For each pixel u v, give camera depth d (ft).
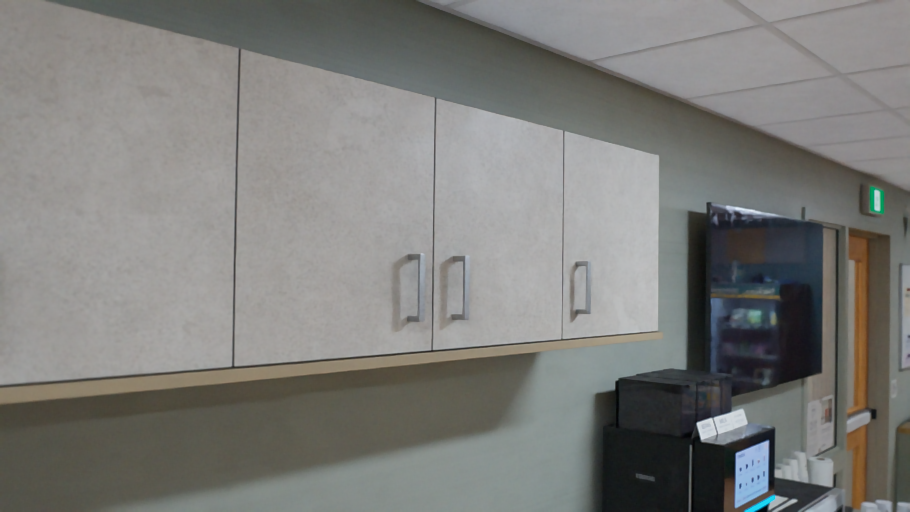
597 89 7.580
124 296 2.995
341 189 3.792
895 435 16.226
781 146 11.243
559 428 7.083
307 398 5.018
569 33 6.504
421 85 5.795
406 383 5.669
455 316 4.351
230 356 3.338
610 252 5.607
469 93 6.192
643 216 5.963
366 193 3.910
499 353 4.646
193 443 4.424
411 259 4.100
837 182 13.220
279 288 3.526
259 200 3.449
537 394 6.838
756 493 7.082
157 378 3.073
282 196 3.539
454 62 6.063
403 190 4.099
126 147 3.002
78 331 2.864
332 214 3.751
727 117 9.693
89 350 2.894
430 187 4.248
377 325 3.961
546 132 5.039
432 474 5.864
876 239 15.875
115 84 2.969
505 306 4.721
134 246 3.026
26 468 3.756
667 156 8.634
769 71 7.551
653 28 6.330
